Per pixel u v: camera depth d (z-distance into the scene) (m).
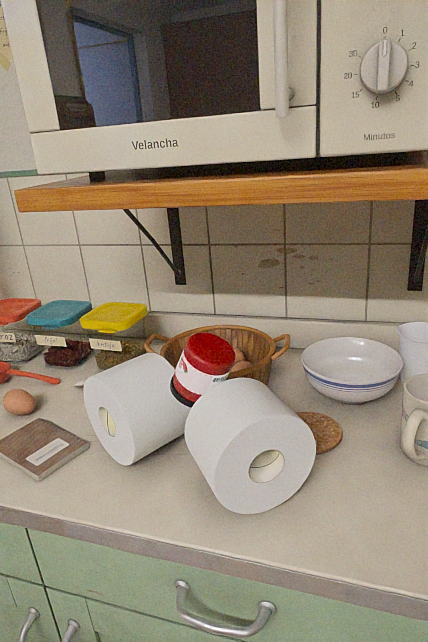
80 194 0.537
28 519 0.578
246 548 0.494
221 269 0.919
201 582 0.572
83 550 0.624
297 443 0.522
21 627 0.780
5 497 0.597
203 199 0.493
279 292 0.900
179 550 0.510
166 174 0.595
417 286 0.812
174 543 0.511
